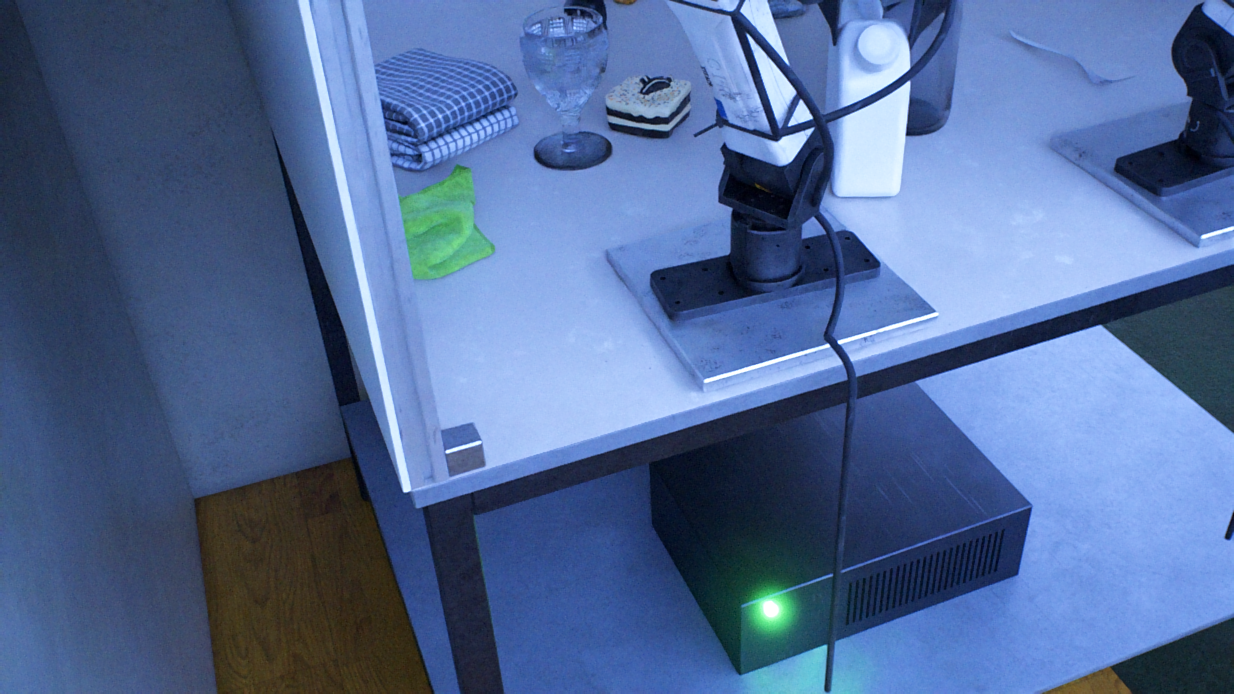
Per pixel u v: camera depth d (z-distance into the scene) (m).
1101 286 1.099
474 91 1.332
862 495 1.662
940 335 1.055
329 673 1.923
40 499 1.102
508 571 1.766
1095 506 1.813
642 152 1.338
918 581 1.631
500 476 0.956
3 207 1.264
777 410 1.046
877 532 1.607
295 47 0.797
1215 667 1.857
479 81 1.345
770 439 1.761
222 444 2.209
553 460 0.968
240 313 2.074
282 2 0.801
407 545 1.817
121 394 1.722
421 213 1.201
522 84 1.489
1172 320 2.629
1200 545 1.743
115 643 1.260
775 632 1.576
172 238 1.957
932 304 1.090
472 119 1.338
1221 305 2.663
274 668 1.936
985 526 1.618
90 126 1.814
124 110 1.818
